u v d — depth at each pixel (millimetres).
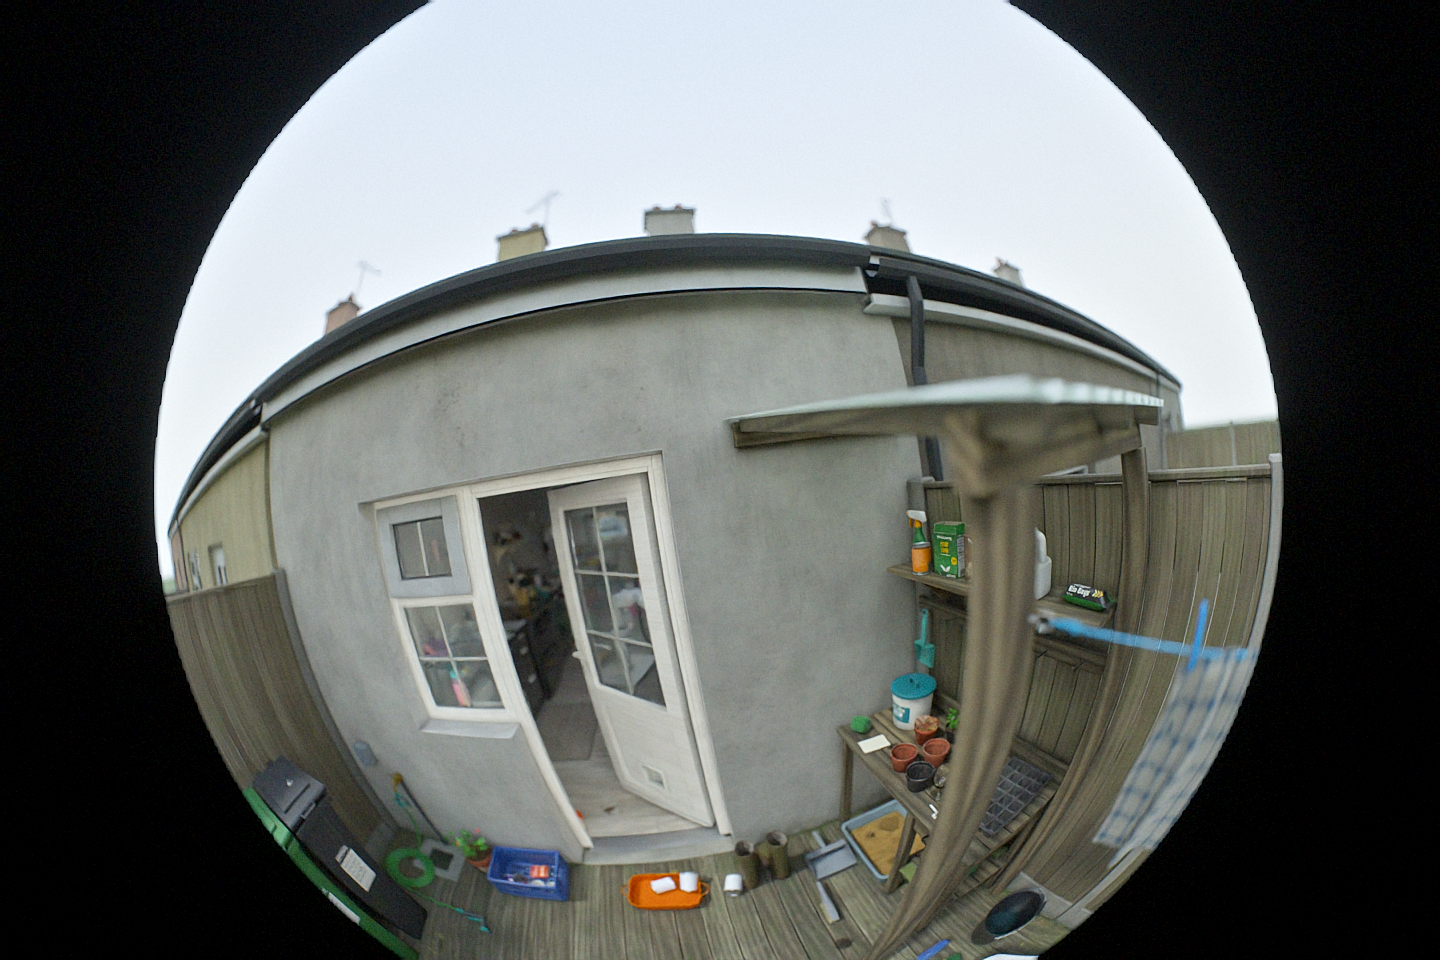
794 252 1269
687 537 1390
